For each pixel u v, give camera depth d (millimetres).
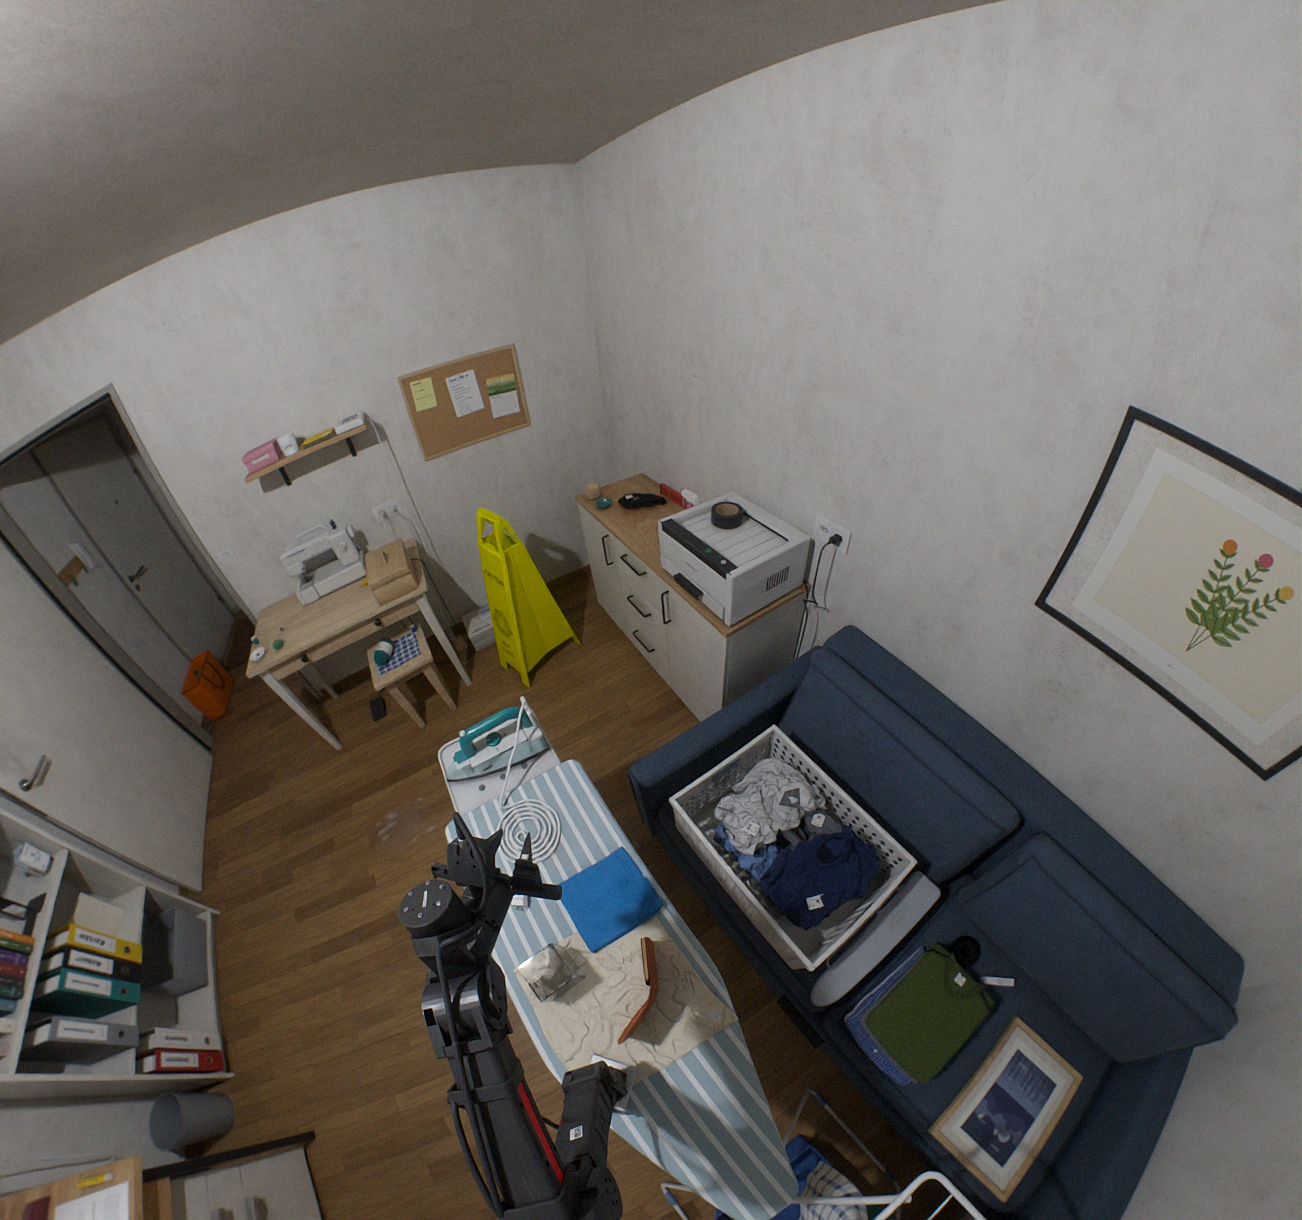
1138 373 460
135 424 1001
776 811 1078
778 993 1080
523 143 1102
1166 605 546
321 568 1855
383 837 1632
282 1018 953
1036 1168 375
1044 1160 382
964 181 530
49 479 1052
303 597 1742
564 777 955
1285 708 345
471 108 733
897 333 858
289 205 938
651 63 636
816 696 1284
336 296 1307
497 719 930
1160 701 602
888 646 1340
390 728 2093
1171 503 484
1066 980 635
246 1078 727
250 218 876
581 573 2968
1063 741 859
